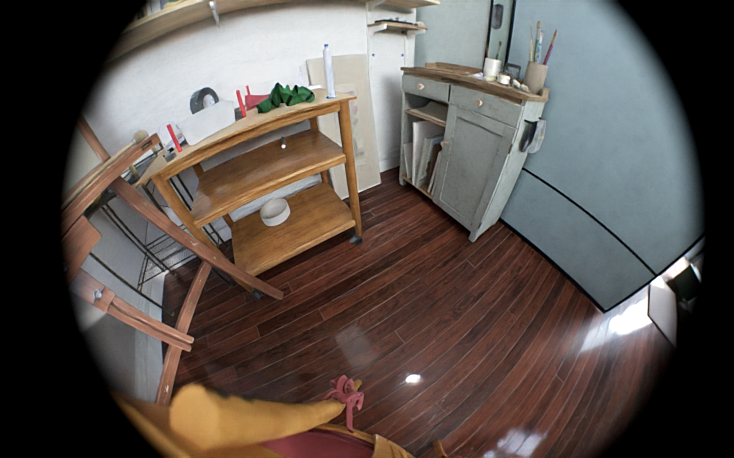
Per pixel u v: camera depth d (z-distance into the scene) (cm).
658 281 66.5
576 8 28.4
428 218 121.4
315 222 95.2
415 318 79.8
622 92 32.9
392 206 129.1
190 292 42.6
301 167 66.0
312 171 66.6
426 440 44.6
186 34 37.5
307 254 103.4
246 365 61.0
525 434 39.0
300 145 79.6
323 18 67.5
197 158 39.6
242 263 77.6
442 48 95.5
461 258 100.6
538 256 98.4
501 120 62.6
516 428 41.9
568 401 43.0
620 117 38.0
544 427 38.7
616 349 50.4
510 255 100.3
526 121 57.8
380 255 103.2
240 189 58.6
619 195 49.4
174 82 46.8
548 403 45.4
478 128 73.2
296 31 65.9
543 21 42.3
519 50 59.2
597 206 60.4
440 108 104.1
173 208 40.0
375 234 113.0
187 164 38.4
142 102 40.6
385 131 137.9
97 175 14.7
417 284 91.3
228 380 54.6
